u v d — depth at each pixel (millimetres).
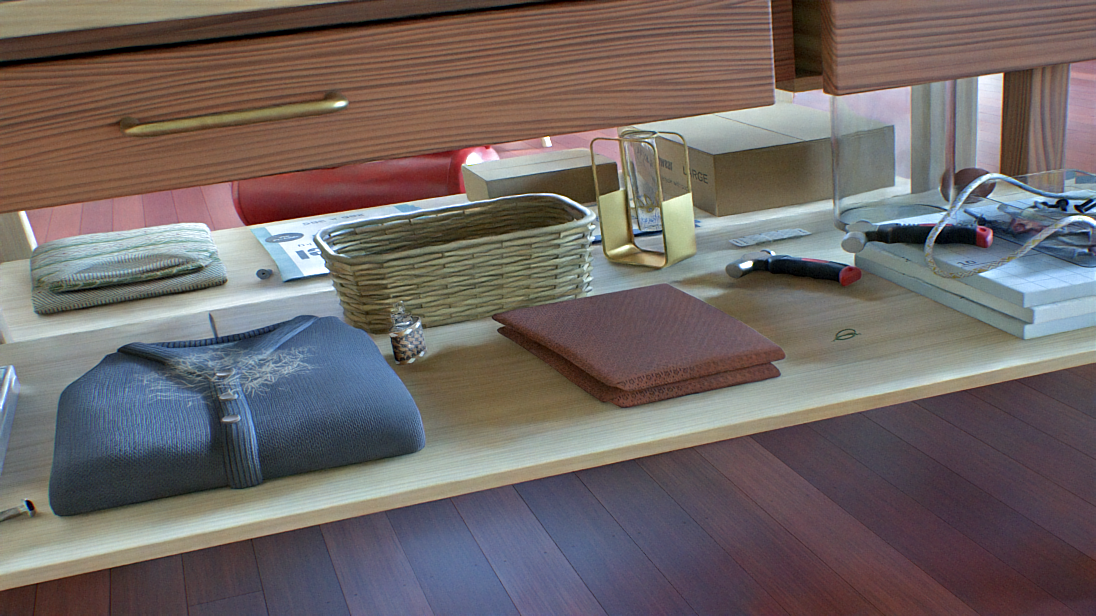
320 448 994
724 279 1425
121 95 667
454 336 1319
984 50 811
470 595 1248
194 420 1035
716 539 1310
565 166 2030
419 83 711
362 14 704
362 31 690
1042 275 1184
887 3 776
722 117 2125
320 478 1010
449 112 724
